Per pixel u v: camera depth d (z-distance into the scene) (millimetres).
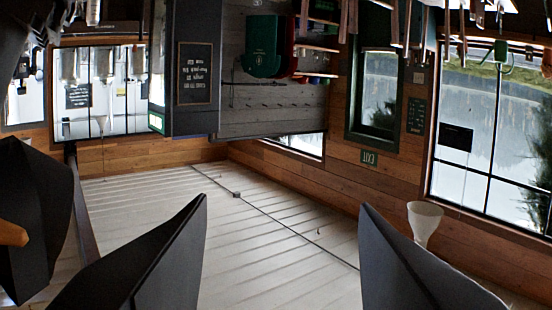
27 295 161
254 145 7426
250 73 4289
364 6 4924
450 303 71
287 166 6559
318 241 4606
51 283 2967
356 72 5140
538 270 2899
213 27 3762
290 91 4962
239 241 4470
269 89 4723
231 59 4272
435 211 2225
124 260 82
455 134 3754
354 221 5231
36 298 2695
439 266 87
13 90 6923
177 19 3473
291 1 4699
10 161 150
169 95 3579
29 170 161
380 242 110
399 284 92
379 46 4792
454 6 2440
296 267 3945
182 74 3611
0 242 132
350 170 5284
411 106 4288
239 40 4294
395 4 1709
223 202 5774
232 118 4431
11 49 140
